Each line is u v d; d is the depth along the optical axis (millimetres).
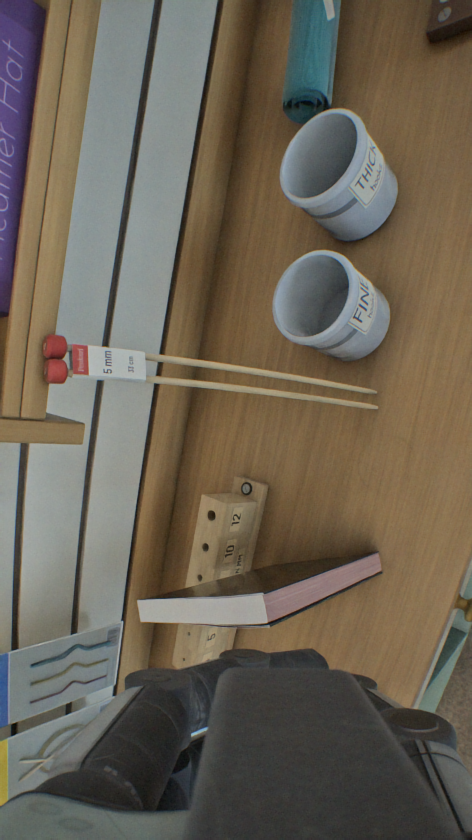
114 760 68
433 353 381
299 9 379
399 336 401
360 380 435
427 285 377
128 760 70
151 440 584
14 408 256
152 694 97
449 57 337
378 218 385
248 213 513
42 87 203
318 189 413
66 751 73
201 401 597
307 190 403
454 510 380
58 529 525
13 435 263
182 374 584
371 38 382
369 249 412
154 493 617
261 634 552
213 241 546
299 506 501
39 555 516
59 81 208
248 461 548
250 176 505
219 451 581
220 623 316
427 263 375
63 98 212
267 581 360
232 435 563
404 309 395
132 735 77
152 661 719
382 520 431
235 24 456
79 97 218
